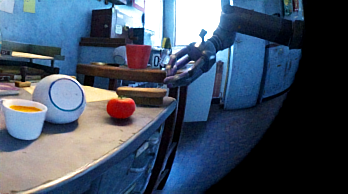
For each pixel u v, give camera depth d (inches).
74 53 59.26
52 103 11.83
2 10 42.23
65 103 12.11
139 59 29.55
